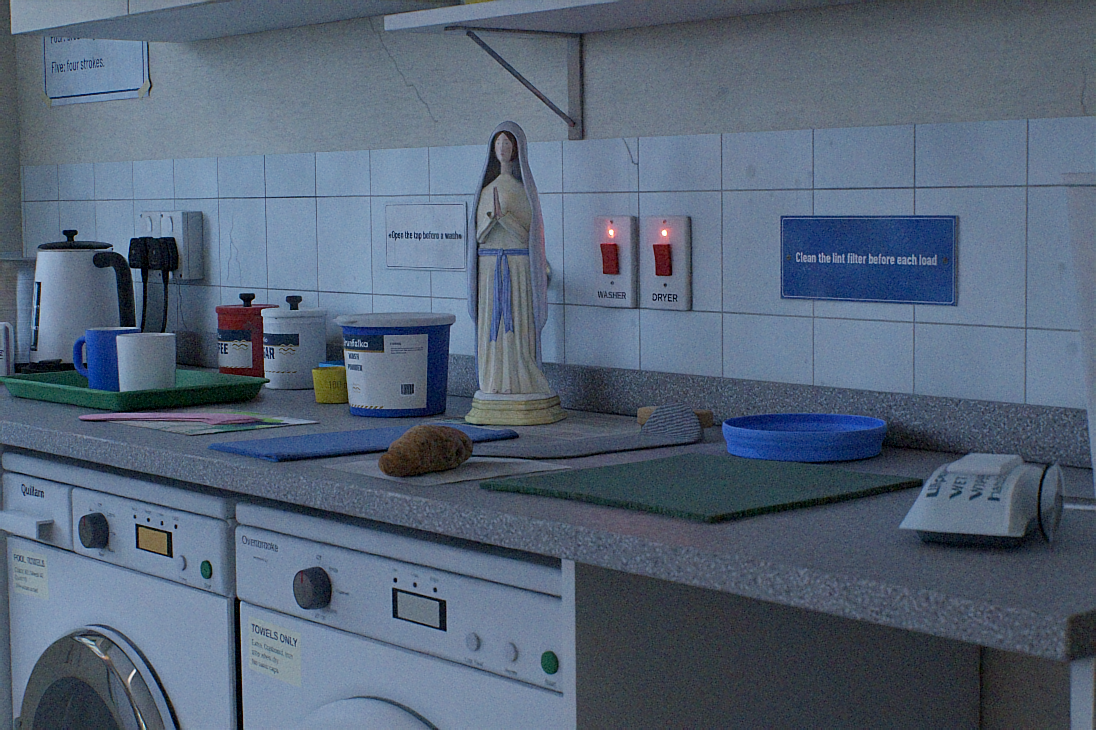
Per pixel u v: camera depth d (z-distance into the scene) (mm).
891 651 2018
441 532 1825
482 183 2454
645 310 2498
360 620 2039
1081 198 1701
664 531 1643
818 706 1948
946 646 2077
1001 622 1334
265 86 3162
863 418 2177
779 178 2304
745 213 2351
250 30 3134
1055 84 2003
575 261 2597
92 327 3064
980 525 1546
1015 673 2089
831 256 2245
